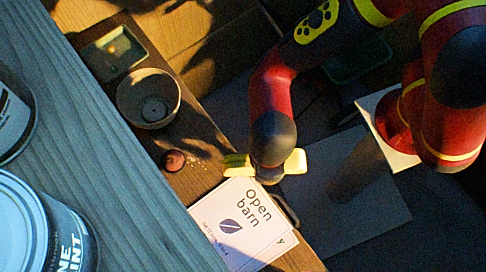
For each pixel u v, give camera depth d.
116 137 0.415
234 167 0.988
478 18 0.500
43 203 0.284
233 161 0.982
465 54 0.505
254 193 1.132
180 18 1.538
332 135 2.169
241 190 1.134
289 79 0.867
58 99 0.425
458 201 2.081
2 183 0.281
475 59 0.505
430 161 0.851
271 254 1.084
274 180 0.915
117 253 0.379
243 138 2.143
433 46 0.536
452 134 0.668
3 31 0.449
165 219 0.391
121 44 1.266
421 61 0.909
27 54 0.441
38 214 0.276
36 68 0.436
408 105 0.923
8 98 0.362
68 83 0.432
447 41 0.513
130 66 1.223
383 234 2.012
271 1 1.834
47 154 0.406
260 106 0.835
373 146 1.386
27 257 0.262
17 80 0.387
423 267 1.969
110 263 0.376
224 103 2.202
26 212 0.271
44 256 0.264
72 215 0.342
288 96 0.861
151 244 0.383
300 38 0.755
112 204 0.393
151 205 0.394
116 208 0.392
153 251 0.381
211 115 2.177
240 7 1.737
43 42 0.446
